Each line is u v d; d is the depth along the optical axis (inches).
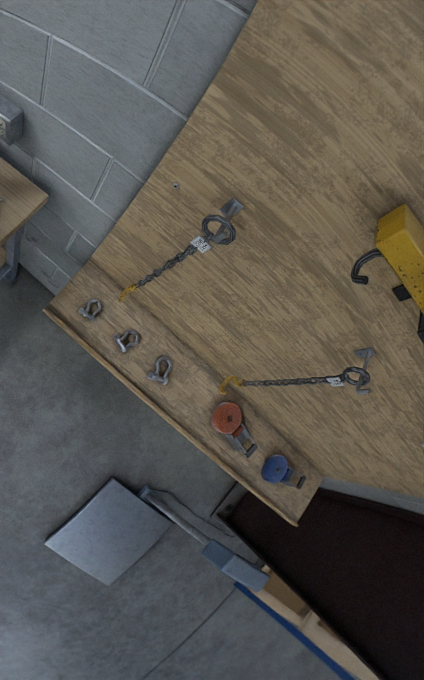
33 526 49.86
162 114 19.49
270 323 22.07
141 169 24.73
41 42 22.77
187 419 33.07
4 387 62.27
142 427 57.76
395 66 6.05
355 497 21.81
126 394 60.85
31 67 25.74
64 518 50.39
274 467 27.50
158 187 23.47
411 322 9.84
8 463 55.83
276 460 27.88
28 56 24.97
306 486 26.12
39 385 62.31
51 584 43.27
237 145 15.71
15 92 30.04
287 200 14.94
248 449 29.13
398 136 7.38
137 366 36.21
